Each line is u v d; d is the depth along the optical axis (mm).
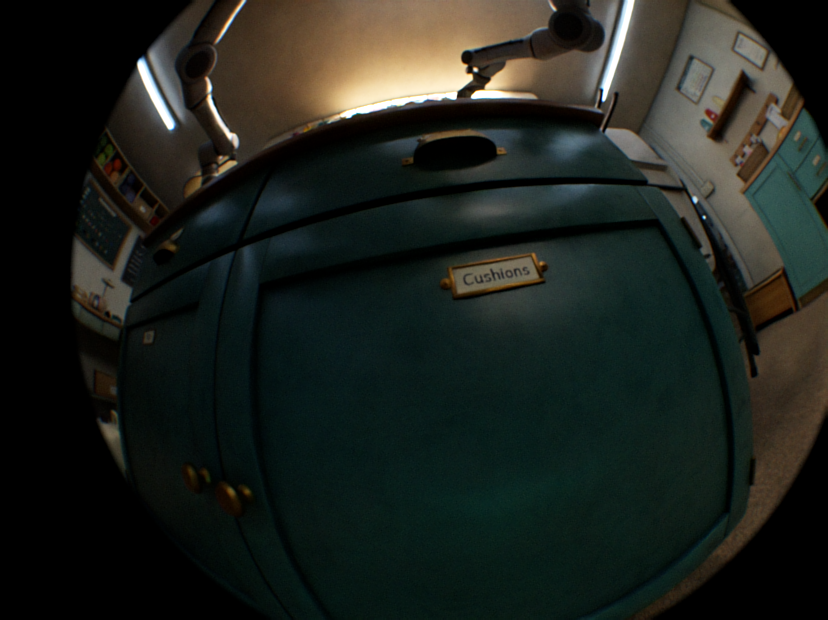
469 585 64
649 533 66
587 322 153
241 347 132
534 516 93
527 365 141
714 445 90
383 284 167
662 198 211
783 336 339
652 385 128
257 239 191
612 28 801
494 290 163
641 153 622
